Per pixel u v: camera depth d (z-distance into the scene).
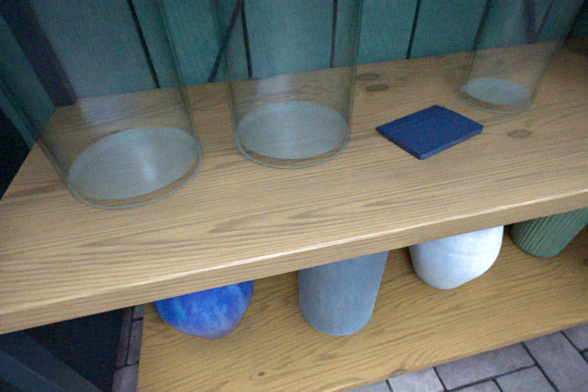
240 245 0.270
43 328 0.470
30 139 0.511
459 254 0.550
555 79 0.483
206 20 0.459
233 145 0.377
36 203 0.313
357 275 0.466
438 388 0.658
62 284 0.247
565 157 0.346
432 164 0.343
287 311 0.635
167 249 0.269
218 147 0.375
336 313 0.541
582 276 0.676
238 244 0.271
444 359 0.567
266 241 0.272
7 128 0.474
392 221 0.285
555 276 0.677
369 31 0.524
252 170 0.342
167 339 0.600
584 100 0.434
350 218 0.289
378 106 0.436
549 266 0.695
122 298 0.252
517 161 0.343
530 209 0.306
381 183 0.322
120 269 0.255
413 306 0.636
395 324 0.611
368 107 0.435
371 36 0.530
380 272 0.503
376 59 0.558
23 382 0.295
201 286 0.266
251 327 0.613
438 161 0.346
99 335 0.622
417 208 0.296
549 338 0.725
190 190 0.322
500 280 0.674
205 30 0.467
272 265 0.269
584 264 0.697
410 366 0.557
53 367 0.316
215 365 0.565
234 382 0.545
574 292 0.650
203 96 0.470
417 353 0.572
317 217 0.291
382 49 0.549
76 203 0.312
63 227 0.289
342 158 0.354
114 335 0.682
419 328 0.604
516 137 0.375
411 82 0.487
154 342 0.597
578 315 0.615
